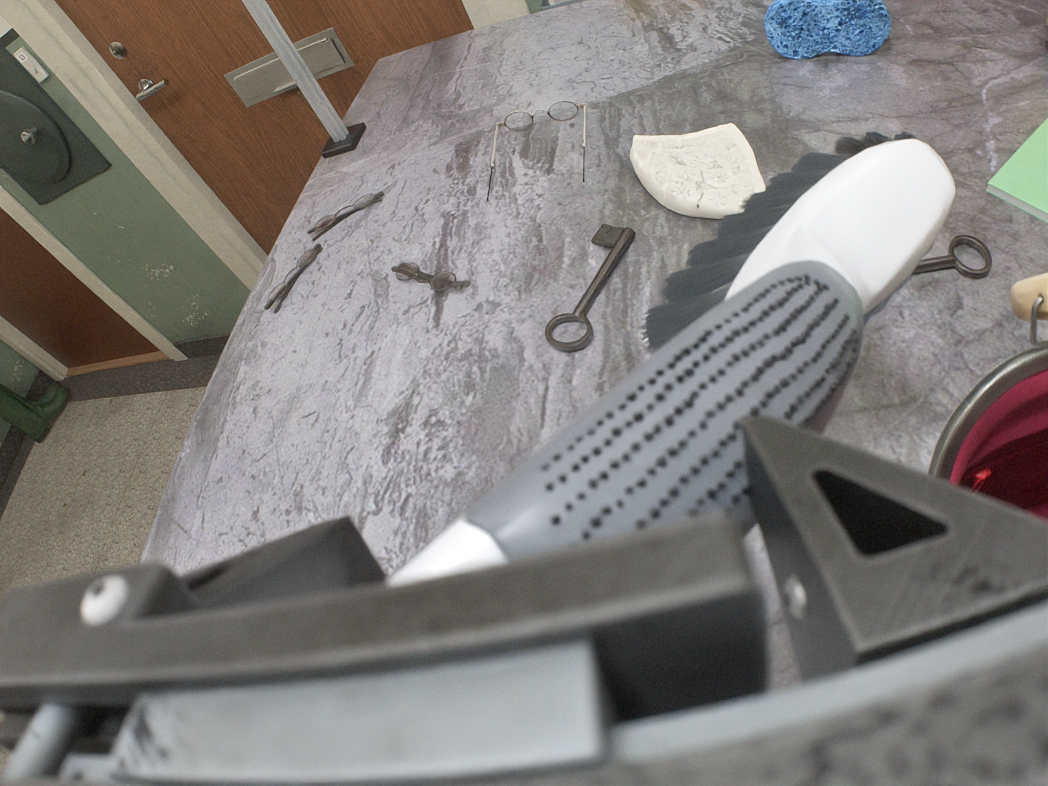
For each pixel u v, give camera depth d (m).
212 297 1.942
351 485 0.527
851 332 0.120
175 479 0.617
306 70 0.783
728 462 0.097
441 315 0.601
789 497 0.074
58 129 1.316
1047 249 0.406
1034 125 0.474
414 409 0.548
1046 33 0.534
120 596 0.054
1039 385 0.173
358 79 1.218
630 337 0.508
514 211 0.650
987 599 0.051
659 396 0.100
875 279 0.177
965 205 0.458
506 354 0.545
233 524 0.552
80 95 1.221
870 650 0.053
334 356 0.626
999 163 0.466
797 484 0.076
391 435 0.542
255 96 1.267
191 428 0.652
